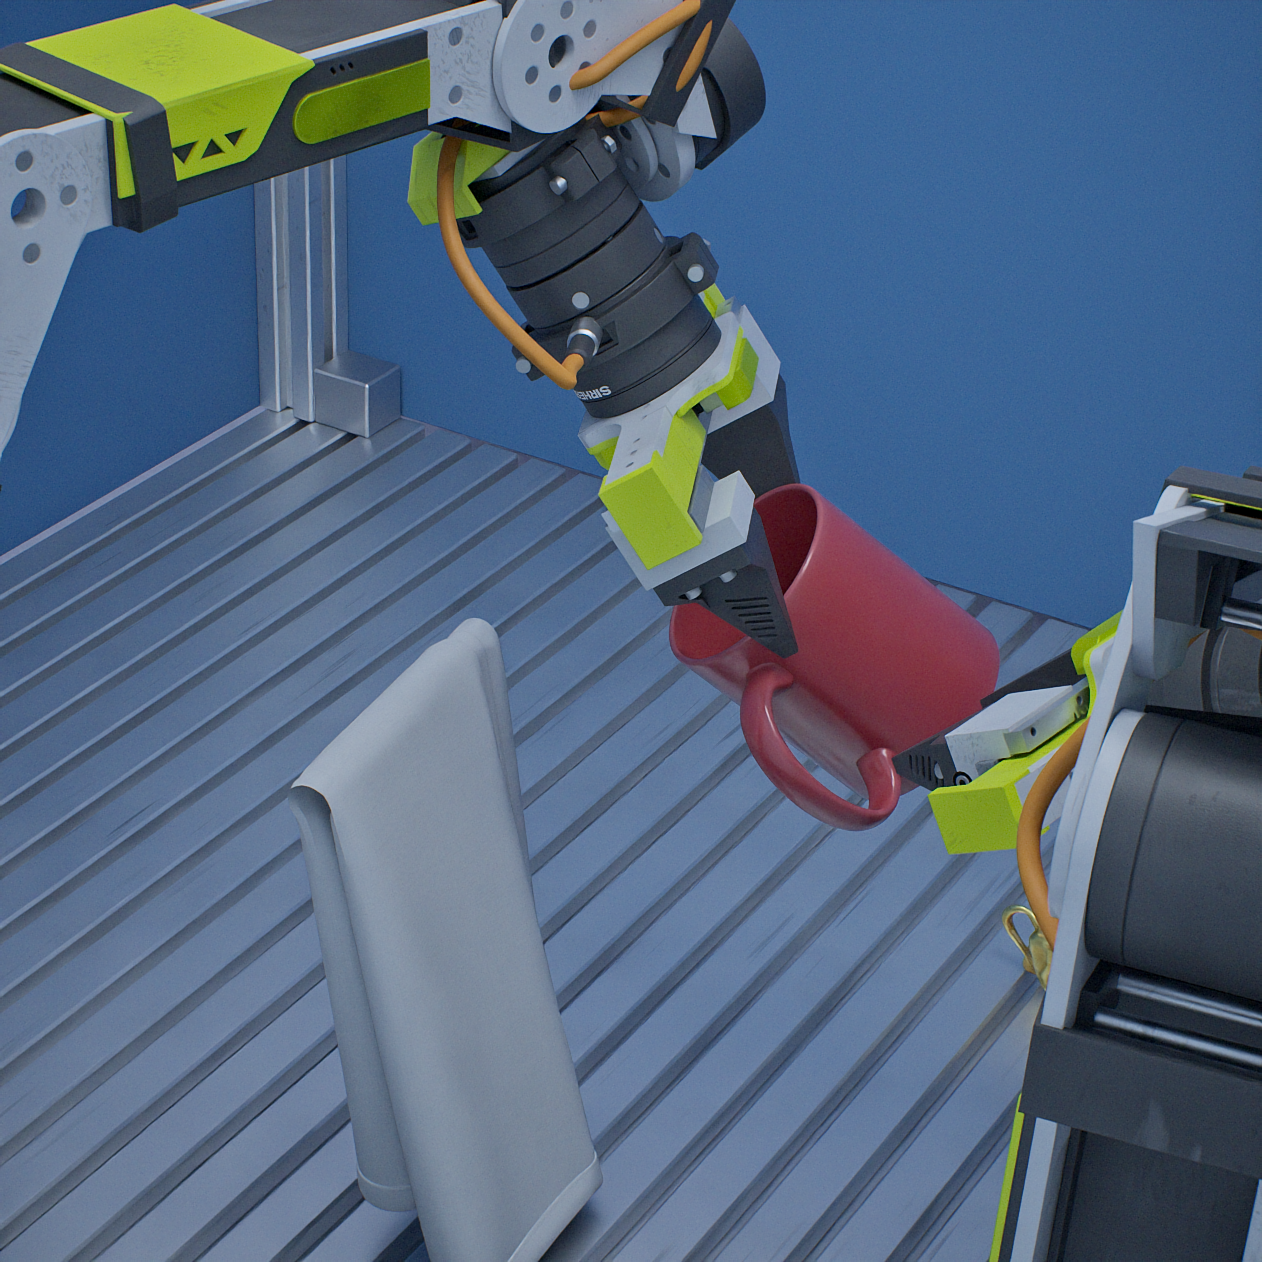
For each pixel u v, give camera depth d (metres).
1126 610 0.670
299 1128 1.228
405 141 1.722
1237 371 1.505
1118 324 1.529
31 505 1.650
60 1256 1.156
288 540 1.669
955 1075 1.292
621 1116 1.245
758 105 1.063
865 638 1.078
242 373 1.790
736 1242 1.178
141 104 0.859
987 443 1.601
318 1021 1.291
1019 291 1.551
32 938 1.335
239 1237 1.169
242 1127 1.246
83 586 1.615
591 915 1.367
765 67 1.575
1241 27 1.427
